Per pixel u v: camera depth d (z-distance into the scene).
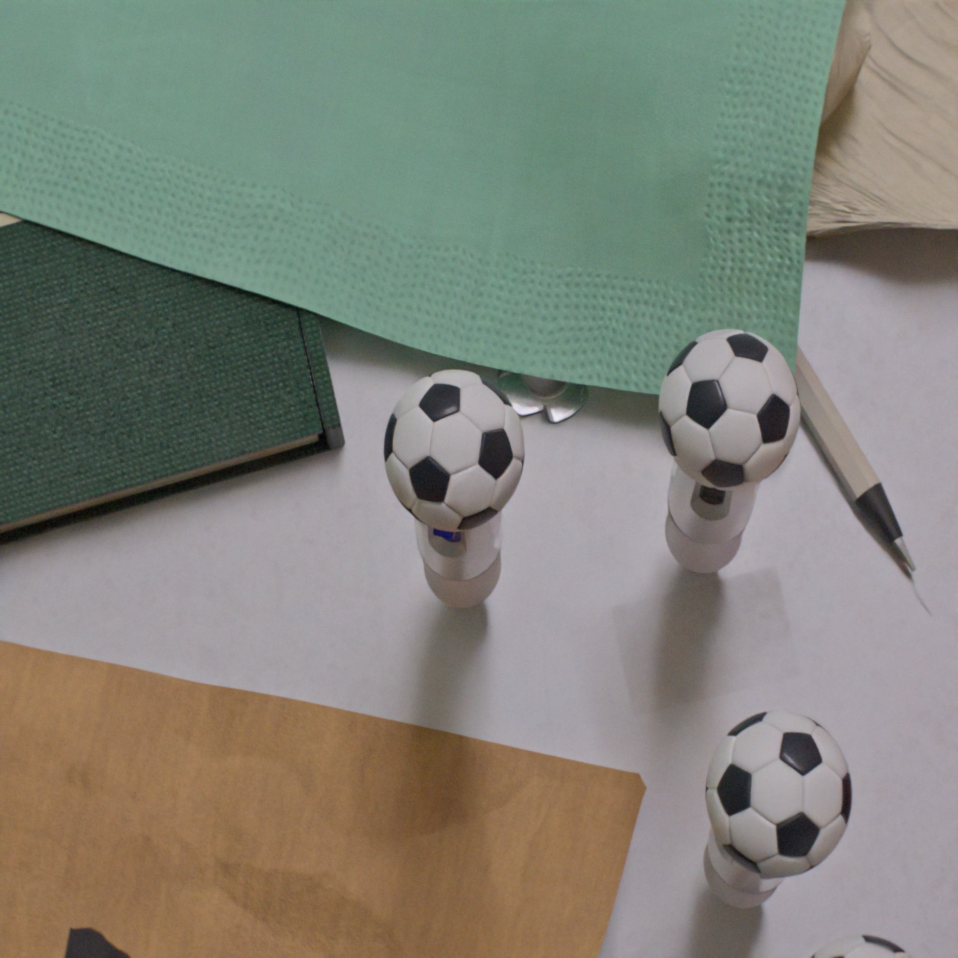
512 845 0.645
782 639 0.663
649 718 0.659
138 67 0.682
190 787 0.655
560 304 0.664
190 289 0.669
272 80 0.681
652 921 0.647
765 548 0.668
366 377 0.681
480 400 0.549
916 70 0.693
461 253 0.673
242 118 0.678
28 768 0.652
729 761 0.534
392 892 0.648
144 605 0.668
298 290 0.667
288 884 0.648
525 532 0.670
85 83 0.680
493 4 0.676
